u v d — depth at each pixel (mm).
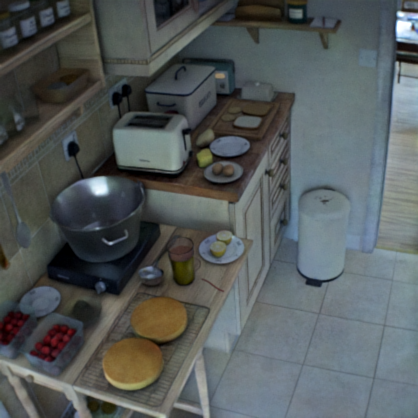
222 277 1862
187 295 1804
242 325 2421
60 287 1876
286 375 2401
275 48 2538
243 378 2409
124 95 2265
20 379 1777
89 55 1773
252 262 2412
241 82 2711
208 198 2035
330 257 2764
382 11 2225
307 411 2232
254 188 2291
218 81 2615
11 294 1787
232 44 2605
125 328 1703
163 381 1527
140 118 2128
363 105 2542
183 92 2275
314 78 2556
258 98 2560
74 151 1964
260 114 2395
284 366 2443
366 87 2483
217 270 1892
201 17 2129
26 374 1689
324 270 2813
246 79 2691
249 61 2627
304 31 2436
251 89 2552
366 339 2521
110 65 1831
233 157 2177
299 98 2647
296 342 2552
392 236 3117
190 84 2326
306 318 2671
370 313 2653
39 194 1862
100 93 2126
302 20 2292
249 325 2667
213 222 2094
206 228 2124
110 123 2237
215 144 2246
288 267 2983
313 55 2490
